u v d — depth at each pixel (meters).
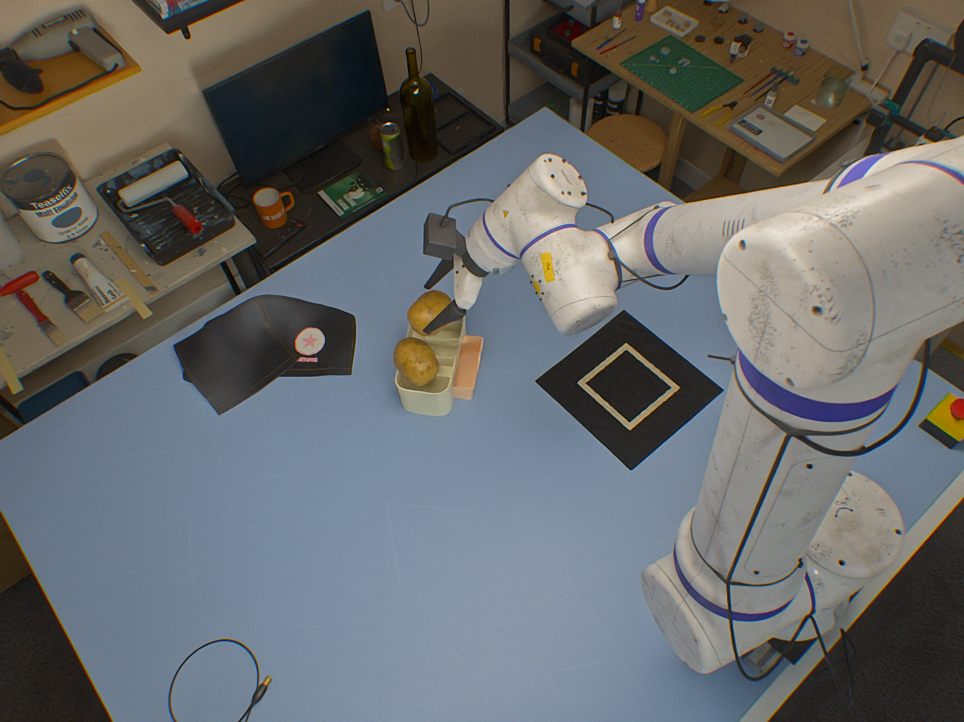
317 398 1.522
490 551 1.335
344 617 1.281
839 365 0.517
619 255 1.087
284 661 1.246
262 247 2.192
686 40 2.297
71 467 1.456
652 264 1.065
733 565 0.812
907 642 2.024
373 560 1.334
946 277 0.517
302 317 1.597
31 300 1.833
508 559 1.326
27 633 2.117
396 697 1.209
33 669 2.064
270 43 2.197
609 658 1.231
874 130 2.169
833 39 2.186
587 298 1.059
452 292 1.661
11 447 1.485
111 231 1.967
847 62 2.192
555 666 1.227
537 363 1.550
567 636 1.252
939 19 1.934
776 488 0.705
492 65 2.880
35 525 1.393
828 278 0.497
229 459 1.453
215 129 2.260
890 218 0.517
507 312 1.625
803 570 0.911
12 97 1.708
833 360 0.515
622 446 1.439
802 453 0.653
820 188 0.742
